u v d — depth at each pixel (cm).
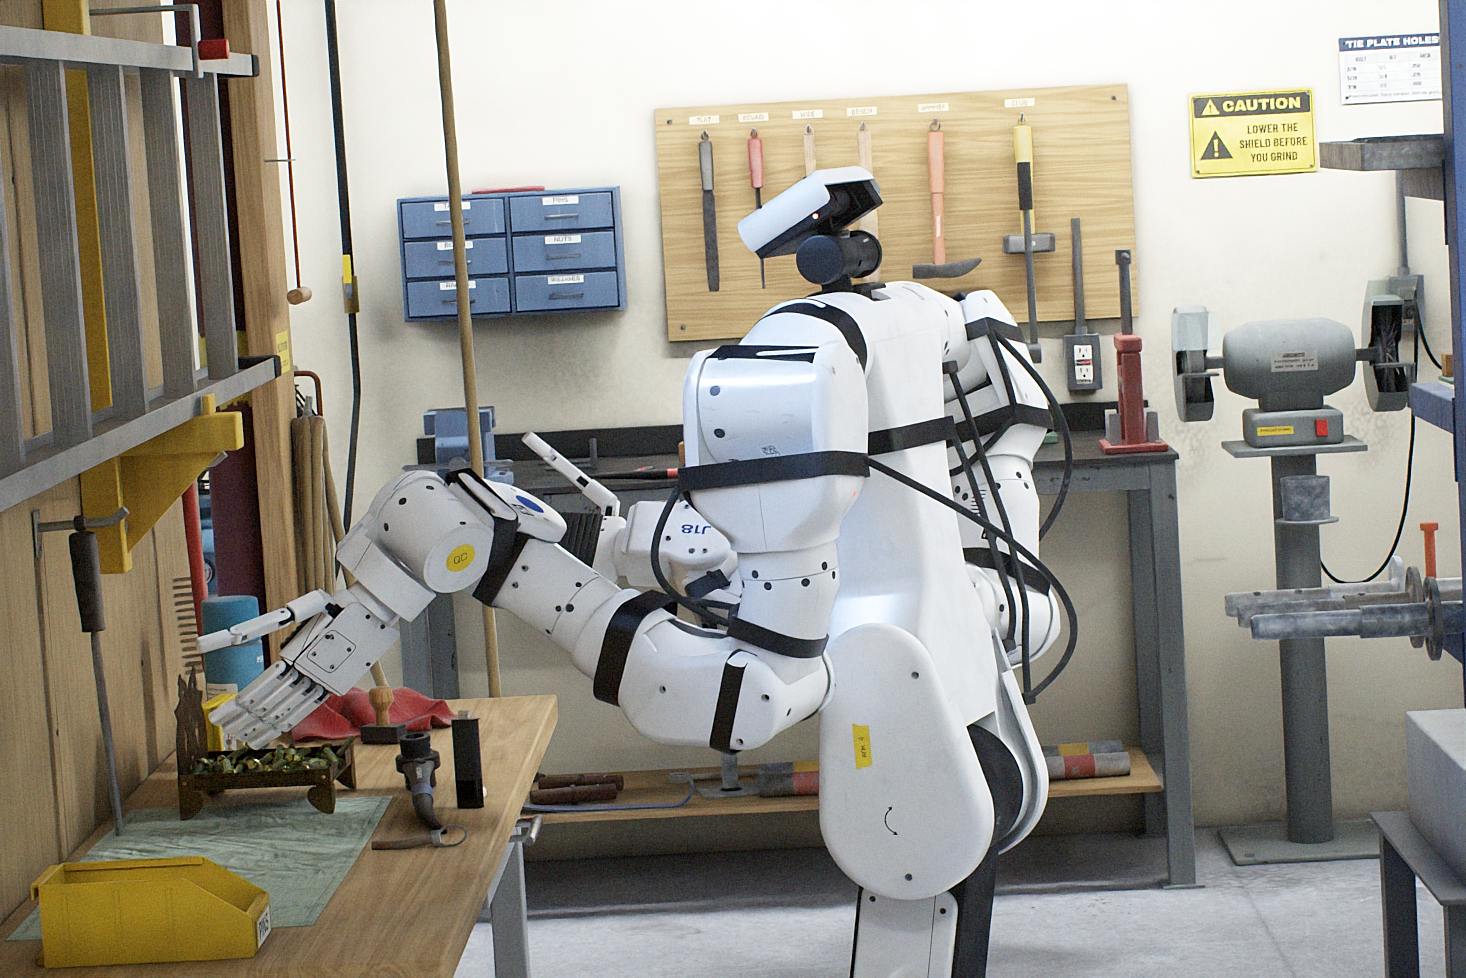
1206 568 789.6
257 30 538.3
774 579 329.0
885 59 779.5
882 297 353.5
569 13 779.3
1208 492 787.9
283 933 339.9
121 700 418.5
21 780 365.0
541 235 766.6
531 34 779.8
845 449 328.0
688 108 779.0
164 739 443.8
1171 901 722.4
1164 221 782.2
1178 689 730.7
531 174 782.8
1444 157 518.4
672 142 779.8
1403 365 743.4
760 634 330.4
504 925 467.8
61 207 347.4
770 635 330.2
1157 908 716.8
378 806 401.8
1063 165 779.3
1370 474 787.1
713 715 332.1
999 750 356.0
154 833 393.1
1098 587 790.3
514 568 342.1
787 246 350.6
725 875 770.9
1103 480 727.2
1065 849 778.6
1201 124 779.6
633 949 706.0
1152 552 730.8
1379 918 697.6
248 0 531.7
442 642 785.1
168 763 438.5
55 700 383.1
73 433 349.5
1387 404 752.9
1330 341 751.0
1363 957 667.0
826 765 346.9
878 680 344.1
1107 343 785.0
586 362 786.7
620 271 767.7
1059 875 752.6
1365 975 653.3
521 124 781.8
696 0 778.7
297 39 780.5
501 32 779.8
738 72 780.1
